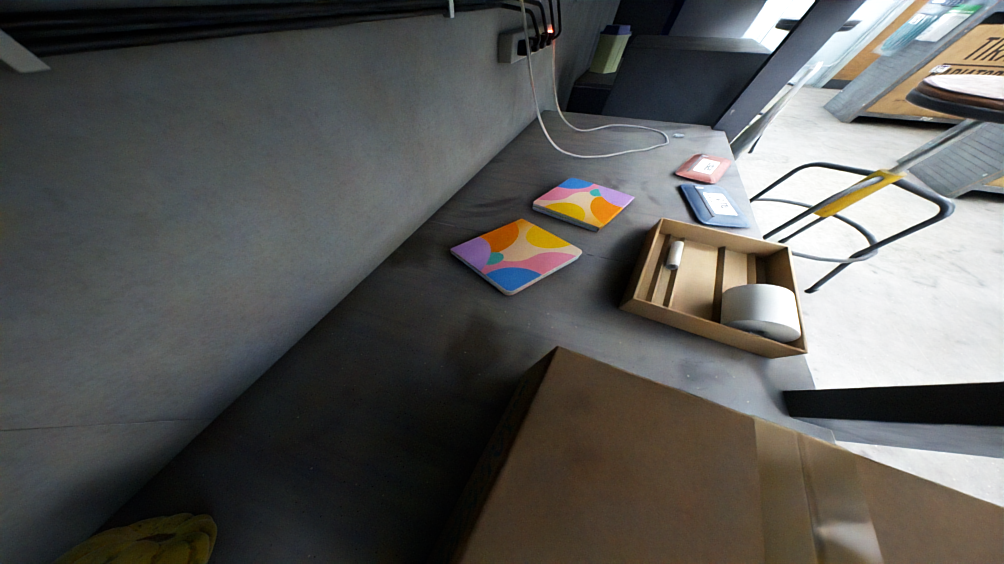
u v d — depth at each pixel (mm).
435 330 354
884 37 2558
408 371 316
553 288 403
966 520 122
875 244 784
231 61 180
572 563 113
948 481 604
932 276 1034
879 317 905
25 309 147
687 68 815
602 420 151
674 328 356
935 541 117
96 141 145
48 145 133
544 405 156
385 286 406
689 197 563
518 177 641
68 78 130
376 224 390
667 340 343
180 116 169
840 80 2890
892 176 695
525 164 688
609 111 987
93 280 165
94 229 157
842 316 908
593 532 120
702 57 783
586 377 167
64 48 122
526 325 359
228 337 258
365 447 263
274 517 229
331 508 233
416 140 393
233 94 188
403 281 413
